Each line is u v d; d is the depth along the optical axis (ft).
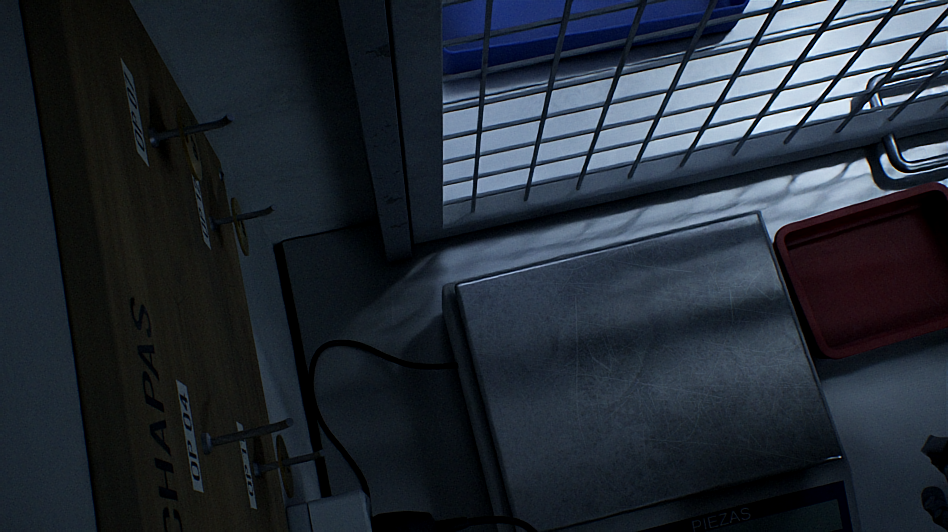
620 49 3.507
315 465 3.187
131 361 1.091
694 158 3.293
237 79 2.270
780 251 3.217
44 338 0.988
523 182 3.381
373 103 2.184
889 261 3.322
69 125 1.121
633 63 3.497
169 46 2.085
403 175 2.617
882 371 3.246
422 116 2.392
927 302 3.291
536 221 3.348
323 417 3.176
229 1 1.981
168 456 1.161
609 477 2.822
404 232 3.046
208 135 2.424
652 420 2.864
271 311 2.904
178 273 1.444
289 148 2.670
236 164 2.690
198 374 1.428
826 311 3.277
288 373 2.990
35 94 1.131
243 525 1.521
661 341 2.920
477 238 3.330
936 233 3.347
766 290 2.964
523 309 2.936
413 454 3.153
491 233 3.335
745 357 2.913
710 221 3.075
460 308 2.939
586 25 3.513
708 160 3.293
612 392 2.881
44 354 0.978
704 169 3.285
